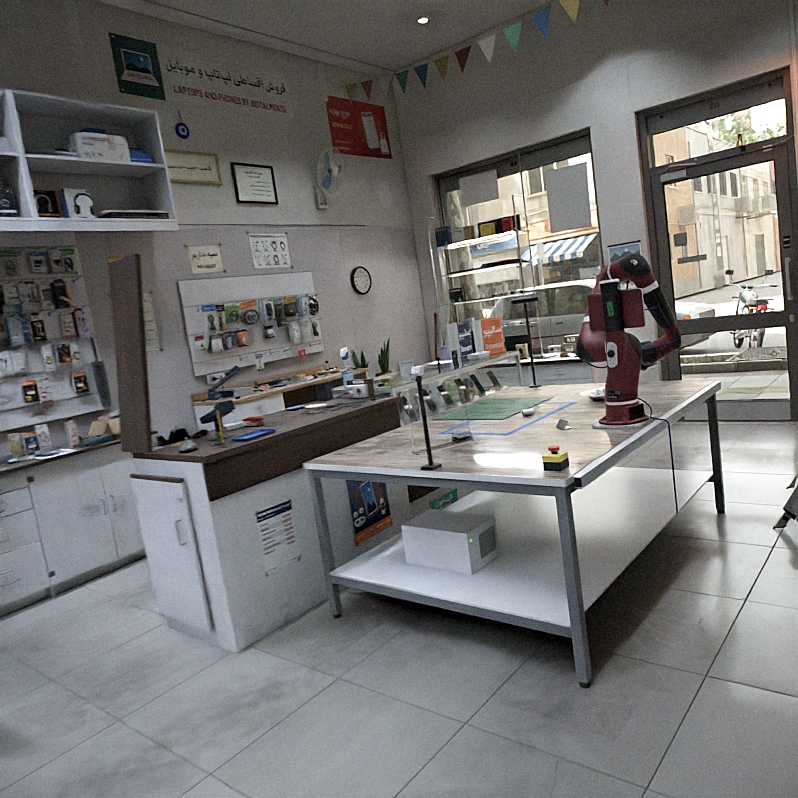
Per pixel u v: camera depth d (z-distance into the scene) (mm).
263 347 5618
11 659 3152
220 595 2875
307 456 3203
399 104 7099
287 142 5937
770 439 4974
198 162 5206
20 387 4137
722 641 2434
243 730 2324
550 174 6279
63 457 3921
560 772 1901
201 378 5179
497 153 6482
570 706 2191
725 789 1754
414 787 1928
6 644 3331
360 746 2144
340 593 3351
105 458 4137
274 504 3064
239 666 2770
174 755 2240
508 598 2520
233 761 2163
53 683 2860
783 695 2091
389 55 6574
